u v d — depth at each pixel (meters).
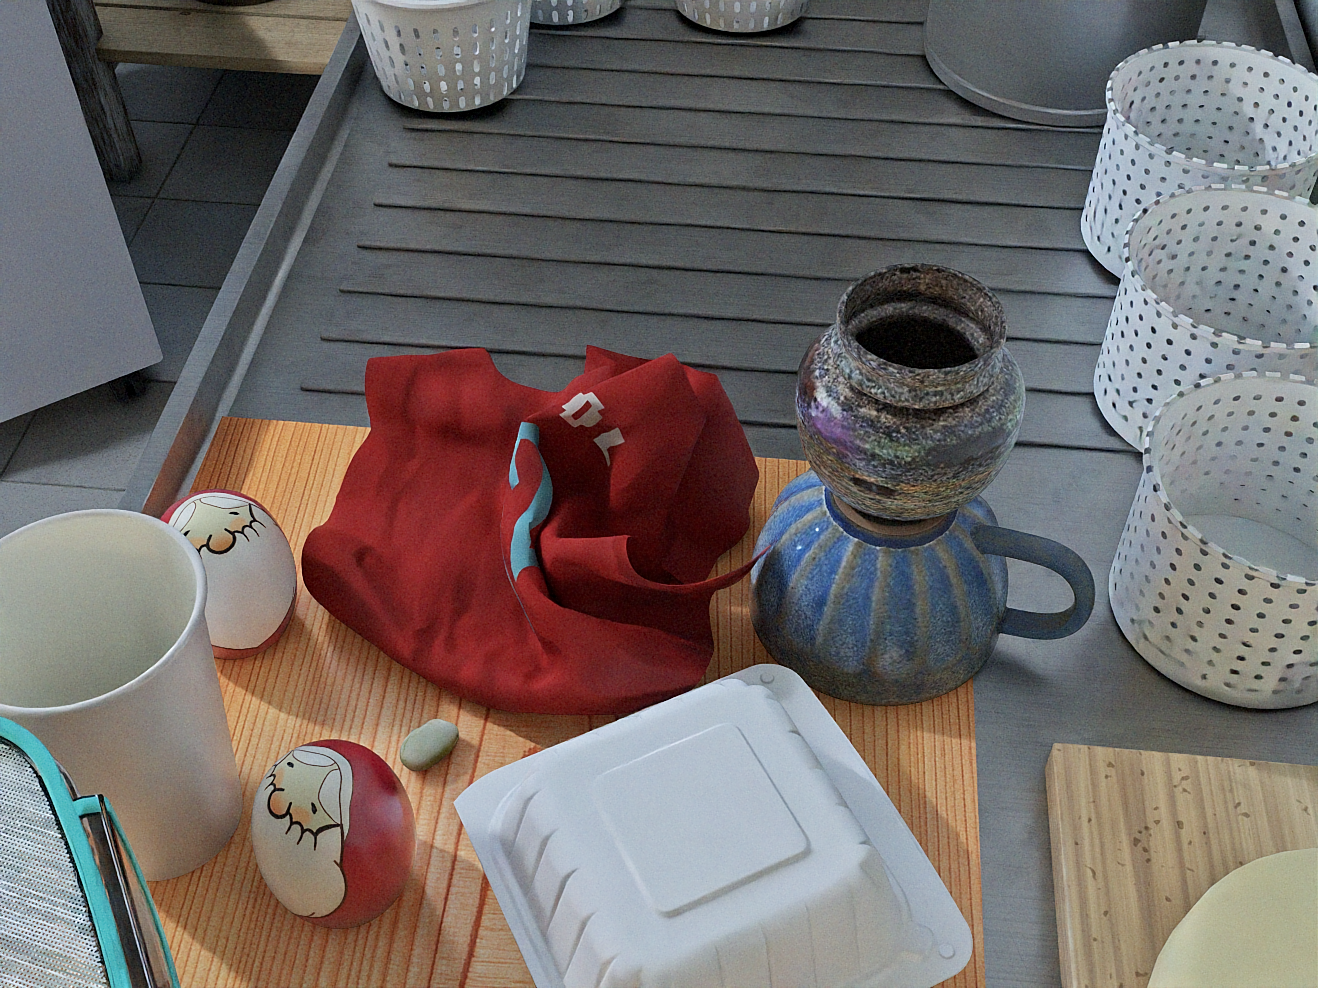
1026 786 0.626
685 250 0.866
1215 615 0.621
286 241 0.861
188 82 2.544
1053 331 0.814
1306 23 0.995
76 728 0.499
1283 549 0.709
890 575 0.616
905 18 1.032
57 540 0.547
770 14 1.006
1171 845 0.585
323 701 0.653
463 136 0.942
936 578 0.619
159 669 0.497
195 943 0.578
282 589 0.648
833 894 0.511
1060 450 0.758
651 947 0.497
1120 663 0.669
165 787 0.547
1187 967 0.495
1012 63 0.923
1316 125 0.815
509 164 0.917
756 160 0.925
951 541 0.624
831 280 0.848
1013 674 0.665
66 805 0.412
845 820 0.530
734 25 1.023
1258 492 0.708
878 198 0.900
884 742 0.639
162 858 0.581
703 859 0.517
